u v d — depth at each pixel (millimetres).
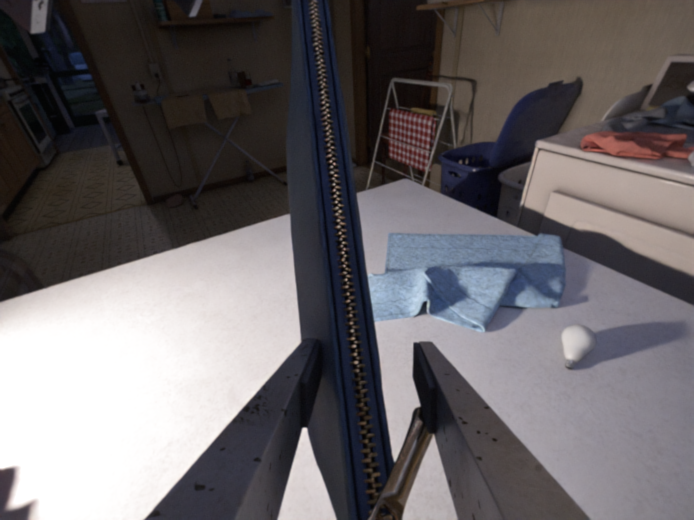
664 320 590
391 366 546
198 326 652
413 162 2153
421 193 1101
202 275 793
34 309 727
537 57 1684
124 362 589
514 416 465
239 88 2780
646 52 1327
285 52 3046
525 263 739
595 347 552
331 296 107
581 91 1565
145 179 2962
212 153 3139
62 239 2611
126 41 2476
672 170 738
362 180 3237
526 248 794
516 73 1801
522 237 835
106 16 2362
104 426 491
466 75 2074
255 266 811
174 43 2616
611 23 1391
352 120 3403
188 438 468
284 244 887
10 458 461
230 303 703
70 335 654
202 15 2440
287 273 778
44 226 2829
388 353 569
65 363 596
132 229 2678
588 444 429
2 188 2990
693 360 520
